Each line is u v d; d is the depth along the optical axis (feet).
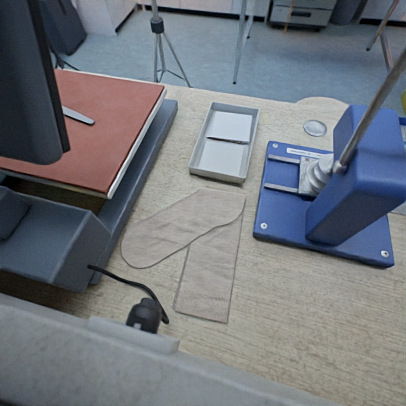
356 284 1.353
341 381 1.135
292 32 8.518
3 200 1.005
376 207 1.003
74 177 1.358
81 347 0.639
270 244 1.485
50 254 1.028
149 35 8.646
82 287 1.206
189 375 0.602
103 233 1.293
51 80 0.814
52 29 7.314
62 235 1.071
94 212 1.630
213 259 1.431
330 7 7.669
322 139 1.923
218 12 9.046
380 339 1.217
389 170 0.951
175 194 1.689
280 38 8.336
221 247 1.468
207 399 0.578
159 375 0.604
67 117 1.617
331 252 1.401
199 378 0.599
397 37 8.139
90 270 1.245
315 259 1.431
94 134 1.529
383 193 0.934
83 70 7.616
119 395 0.586
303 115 2.071
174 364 0.616
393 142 1.025
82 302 1.339
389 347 1.199
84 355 0.630
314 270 1.398
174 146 1.921
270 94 6.806
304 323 1.259
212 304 1.304
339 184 1.093
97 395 0.588
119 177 1.396
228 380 0.598
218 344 1.221
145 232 1.531
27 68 0.707
